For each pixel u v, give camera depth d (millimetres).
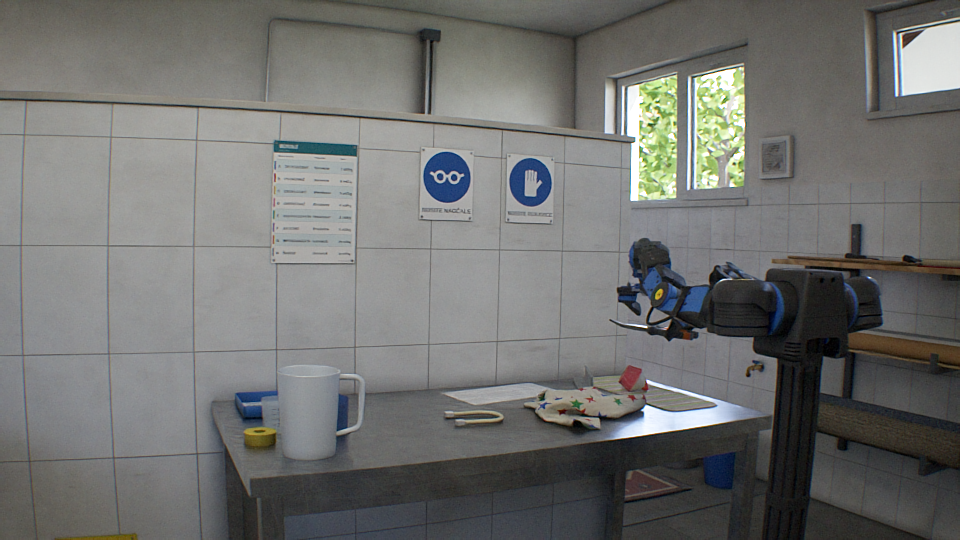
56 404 1566
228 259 1728
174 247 1672
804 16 3570
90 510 1605
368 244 1877
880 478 3164
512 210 2044
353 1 4750
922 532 2931
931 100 3004
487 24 5233
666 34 4592
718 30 4162
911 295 3052
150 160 1636
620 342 2229
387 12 4908
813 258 3210
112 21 4149
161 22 4279
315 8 4695
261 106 1734
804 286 1264
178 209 1671
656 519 3319
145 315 1650
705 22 4259
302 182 1792
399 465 1299
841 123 3396
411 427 1565
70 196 1562
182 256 1681
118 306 1622
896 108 3180
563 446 1446
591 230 2163
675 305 1415
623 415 1692
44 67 3994
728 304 1251
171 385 1682
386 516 1933
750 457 1706
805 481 1335
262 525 1217
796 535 1330
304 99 4704
